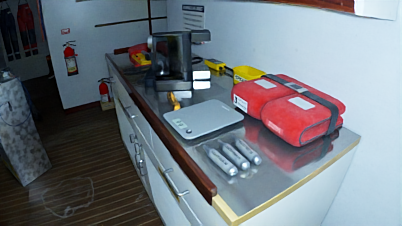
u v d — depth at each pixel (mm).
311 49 750
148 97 917
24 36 3444
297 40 792
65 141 2087
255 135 675
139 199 1504
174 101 834
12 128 1368
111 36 2508
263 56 972
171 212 959
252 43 1011
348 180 723
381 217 610
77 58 2403
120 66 1310
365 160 651
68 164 1790
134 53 1449
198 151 613
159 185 1010
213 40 1280
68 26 2207
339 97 698
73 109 2602
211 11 1220
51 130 2259
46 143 2045
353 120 668
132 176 1704
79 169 1744
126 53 1590
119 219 1345
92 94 2667
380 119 581
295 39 799
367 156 642
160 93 950
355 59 613
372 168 630
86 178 1658
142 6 2543
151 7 2602
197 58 1415
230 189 492
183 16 1510
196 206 616
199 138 666
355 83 634
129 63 1357
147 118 794
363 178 666
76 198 1470
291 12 777
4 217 1209
